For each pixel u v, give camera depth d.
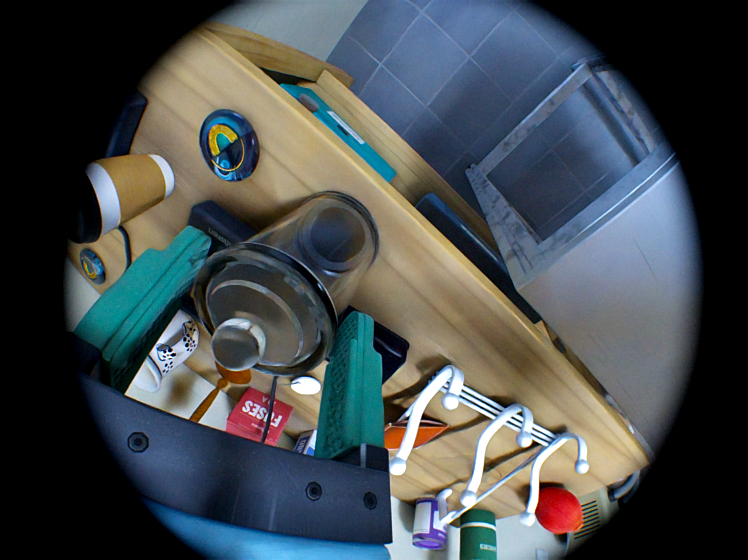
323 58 0.844
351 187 0.231
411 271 0.261
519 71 0.786
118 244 0.317
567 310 0.282
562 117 0.826
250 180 0.244
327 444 0.108
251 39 0.380
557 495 0.376
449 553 0.510
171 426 0.058
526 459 0.360
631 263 0.244
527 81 0.796
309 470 0.071
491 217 0.470
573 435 0.313
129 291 0.079
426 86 0.861
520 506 0.462
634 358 0.296
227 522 0.052
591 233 0.242
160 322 0.100
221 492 0.055
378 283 0.274
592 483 0.393
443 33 0.773
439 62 0.818
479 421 0.352
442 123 0.911
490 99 0.845
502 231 0.401
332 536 0.063
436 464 0.425
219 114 0.208
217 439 0.062
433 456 0.414
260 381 0.396
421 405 0.320
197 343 0.359
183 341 0.303
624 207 0.224
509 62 0.779
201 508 0.051
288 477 0.066
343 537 0.064
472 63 0.802
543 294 0.279
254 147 0.219
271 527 0.056
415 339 0.302
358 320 0.143
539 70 0.772
